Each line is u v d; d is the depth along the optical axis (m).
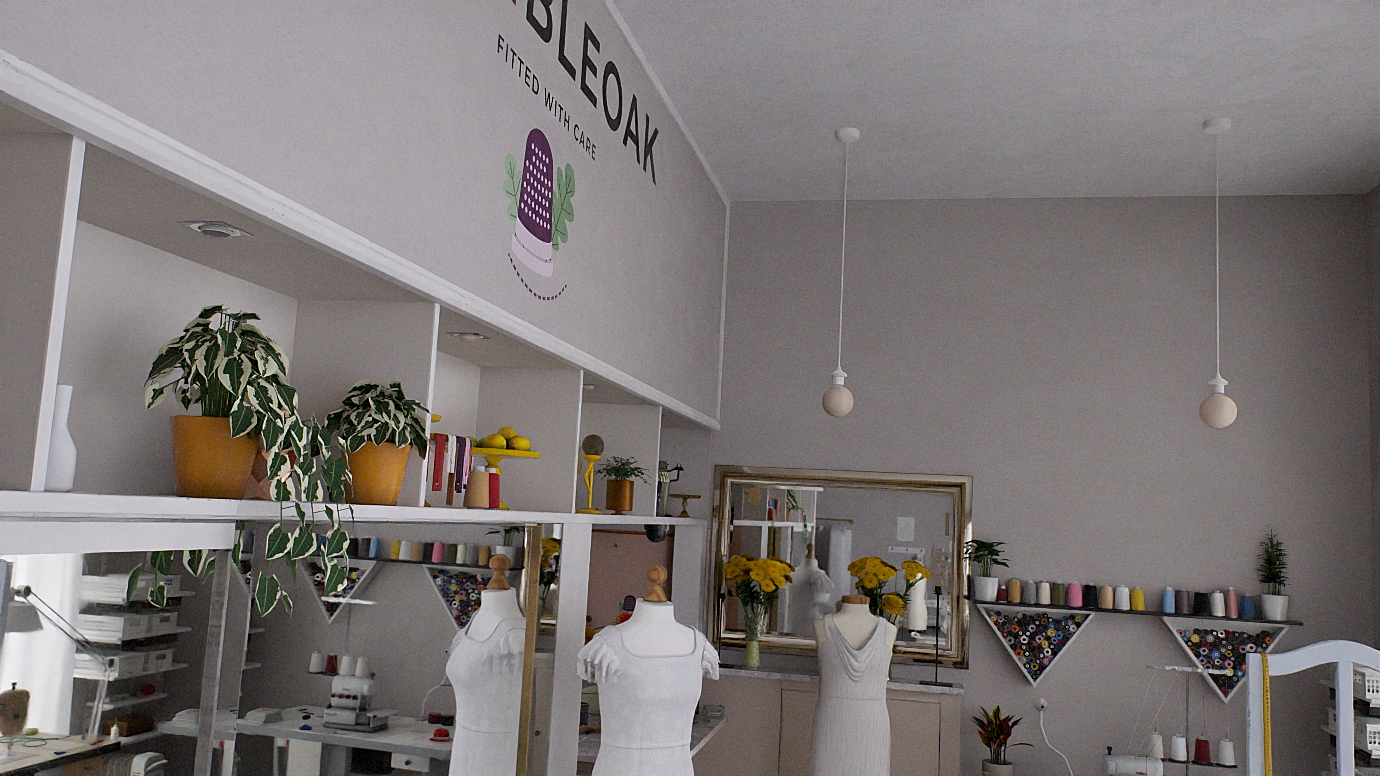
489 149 2.585
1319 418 4.913
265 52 1.710
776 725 5.117
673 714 3.060
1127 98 4.049
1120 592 4.913
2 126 1.357
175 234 1.887
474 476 2.751
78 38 1.336
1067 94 4.042
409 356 2.380
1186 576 4.951
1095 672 4.984
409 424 2.307
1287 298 5.004
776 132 4.601
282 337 2.402
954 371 5.288
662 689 3.019
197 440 1.745
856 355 5.400
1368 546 4.807
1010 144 4.595
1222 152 4.555
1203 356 5.051
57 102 1.283
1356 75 3.749
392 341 2.393
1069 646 5.022
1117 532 5.038
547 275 3.000
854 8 3.457
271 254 2.004
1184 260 5.122
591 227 3.380
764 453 5.440
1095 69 3.813
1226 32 3.484
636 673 3.017
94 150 1.435
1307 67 3.707
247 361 1.746
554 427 3.395
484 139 2.555
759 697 5.150
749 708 5.154
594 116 3.379
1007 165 4.860
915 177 5.096
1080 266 5.221
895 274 5.408
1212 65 3.731
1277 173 4.776
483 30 2.532
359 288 2.285
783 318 5.504
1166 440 5.041
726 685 5.190
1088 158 4.714
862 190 5.337
